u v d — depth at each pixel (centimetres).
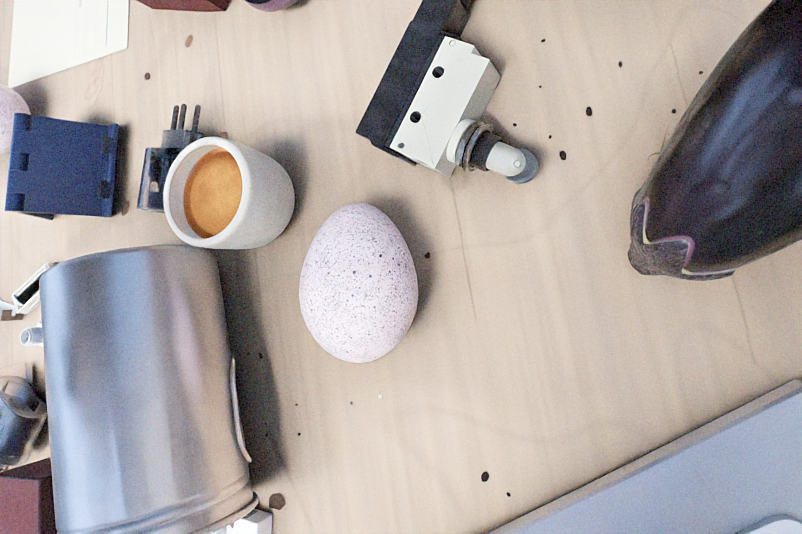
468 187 28.5
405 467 28.0
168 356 26.4
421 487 27.5
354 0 32.9
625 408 24.2
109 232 39.3
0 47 48.4
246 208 27.3
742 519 20.5
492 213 27.8
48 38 45.3
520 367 26.3
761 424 20.7
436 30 27.8
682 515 21.4
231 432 27.9
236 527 30.0
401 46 28.5
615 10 26.5
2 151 42.4
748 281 22.8
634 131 25.4
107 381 25.2
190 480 25.1
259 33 35.7
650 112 25.2
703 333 23.3
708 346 23.1
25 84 46.0
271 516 30.7
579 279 25.7
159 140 38.4
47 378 26.7
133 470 24.2
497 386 26.6
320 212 32.1
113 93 41.1
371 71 31.8
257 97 35.1
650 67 25.5
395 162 30.4
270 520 30.6
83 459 24.5
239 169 29.5
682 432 23.1
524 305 26.6
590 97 26.5
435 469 27.4
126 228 38.7
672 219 20.3
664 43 25.4
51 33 45.2
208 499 25.3
